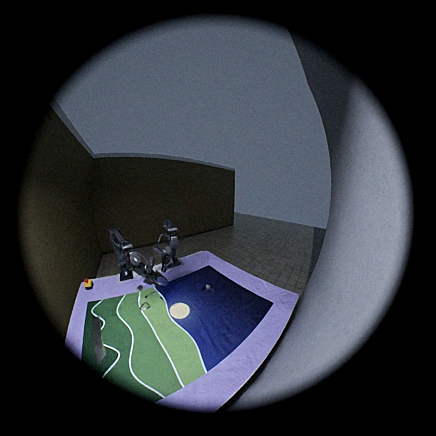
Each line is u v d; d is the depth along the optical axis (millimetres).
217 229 4983
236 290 708
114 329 237
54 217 449
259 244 3410
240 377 122
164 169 3114
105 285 516
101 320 242
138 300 511
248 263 2425
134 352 168
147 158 2695
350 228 173
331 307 119
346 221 213
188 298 623
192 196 3933
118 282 594
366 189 96
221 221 5089
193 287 736
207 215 4505
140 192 2751
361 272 72
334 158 355
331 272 235
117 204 2341
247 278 835
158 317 428
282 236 3959
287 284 1566
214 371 159
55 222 462
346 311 61
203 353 251
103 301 374
